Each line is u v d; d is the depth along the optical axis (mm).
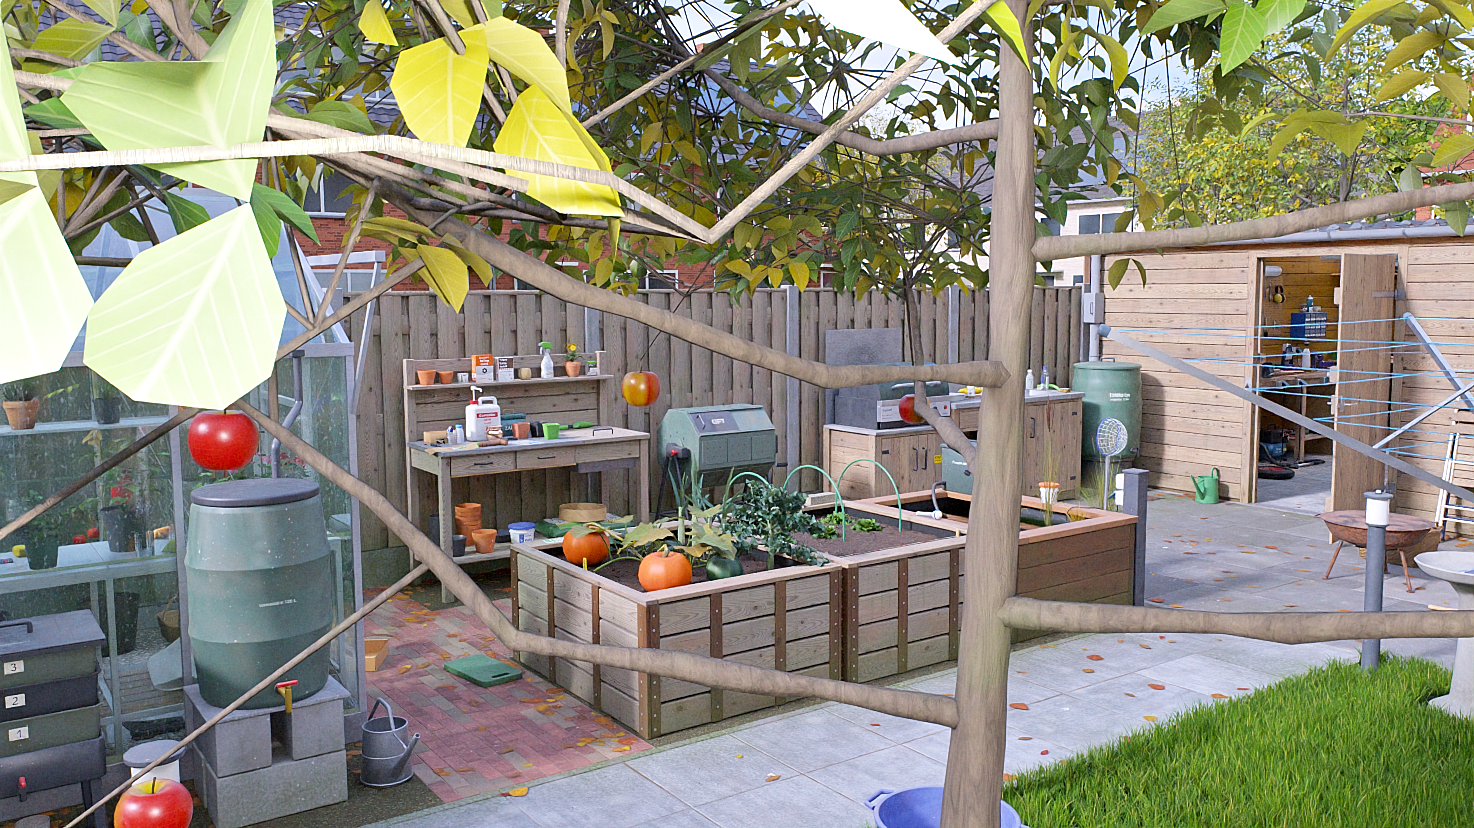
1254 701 5048
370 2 434
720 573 5222
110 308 188
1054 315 10761
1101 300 10838
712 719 4987
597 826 4040
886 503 7101
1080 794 4215
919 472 9020
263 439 6040
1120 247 1262
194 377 180
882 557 5481
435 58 408
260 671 4029
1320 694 5151
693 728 4932
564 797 4272
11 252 160
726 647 5008
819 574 5311
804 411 9170
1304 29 1999
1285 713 4942
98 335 182
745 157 2238
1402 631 1066
